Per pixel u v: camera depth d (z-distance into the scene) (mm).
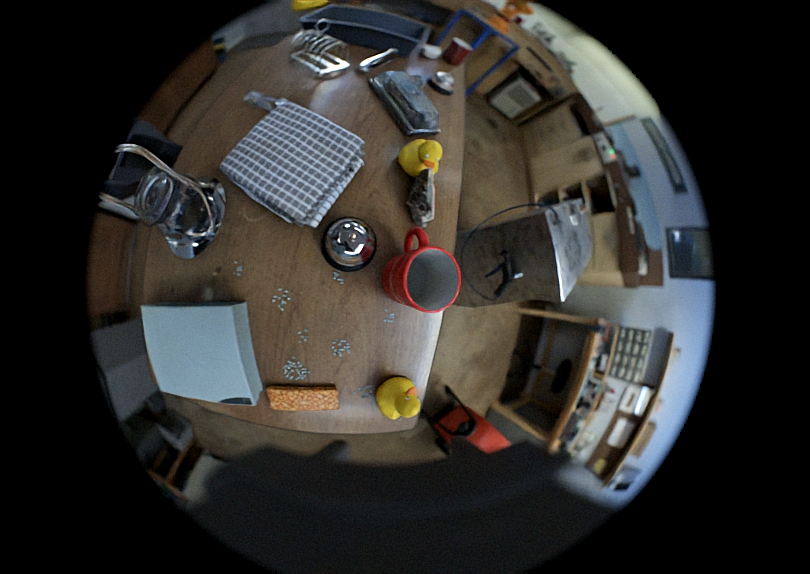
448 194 332
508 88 1041
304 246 250
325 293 265
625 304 871
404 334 312
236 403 171
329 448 69
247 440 743
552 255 355
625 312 860
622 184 581
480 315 1336
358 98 254
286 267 242
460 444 72
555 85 690
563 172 1105
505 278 500
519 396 1659
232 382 172
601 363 824
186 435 445
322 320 264
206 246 179
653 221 546
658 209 464
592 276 997
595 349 791
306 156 185
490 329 1388
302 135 174
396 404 252
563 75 539
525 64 631
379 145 279
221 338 168
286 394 231
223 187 189
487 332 1377
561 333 1498
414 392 263
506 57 562
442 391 1255
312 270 256
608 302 1049
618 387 737
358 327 284
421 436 1223
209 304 176
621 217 645
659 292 529
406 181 301
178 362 134
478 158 1296
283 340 243
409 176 302
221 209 184
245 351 198
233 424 716
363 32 176
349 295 277
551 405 1316
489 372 1429
